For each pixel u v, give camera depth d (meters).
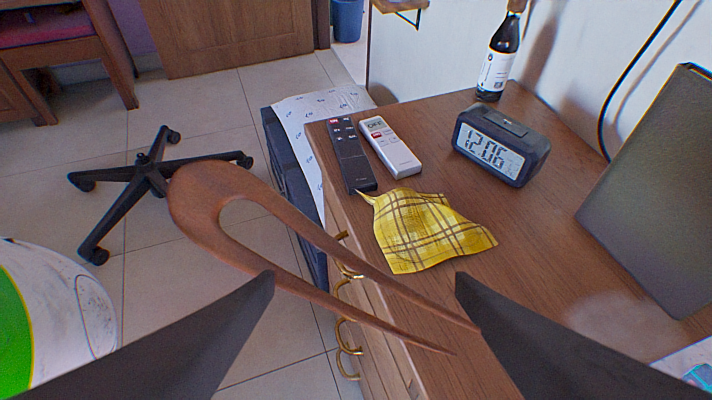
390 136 0.646
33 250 0.195
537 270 0.500
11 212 1.574
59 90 2.099
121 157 1.793
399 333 0.121
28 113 1.843
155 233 1.511
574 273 0.497
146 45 2.187
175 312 1.298
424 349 0.432
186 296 1.337
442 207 0.532
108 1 1.978
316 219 1.133
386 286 0.134
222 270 1.405
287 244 1.482
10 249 0.173
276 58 2.353
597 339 0.441
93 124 1.950
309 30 2.306
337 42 2.524
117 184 1.680
